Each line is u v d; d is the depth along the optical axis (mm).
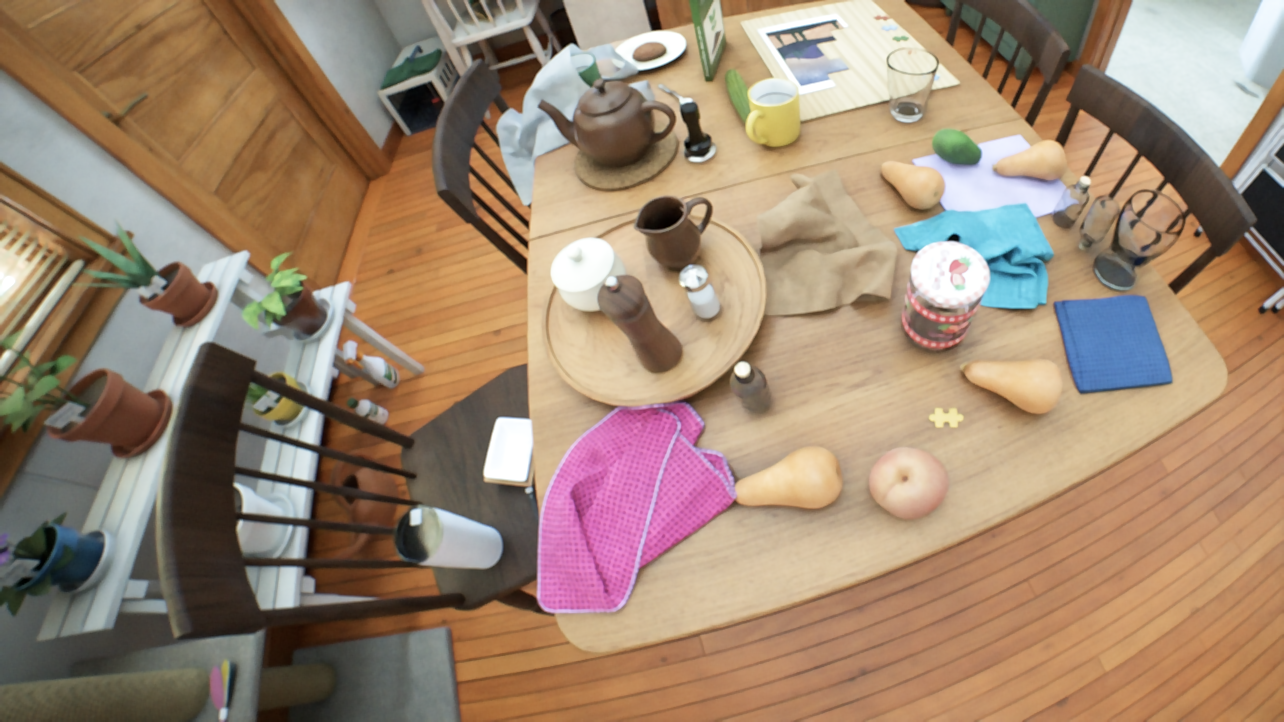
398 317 1410
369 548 932
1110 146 2057
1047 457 543
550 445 529
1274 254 1432
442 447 765
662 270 669
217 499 353
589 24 2097
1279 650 839
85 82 619
